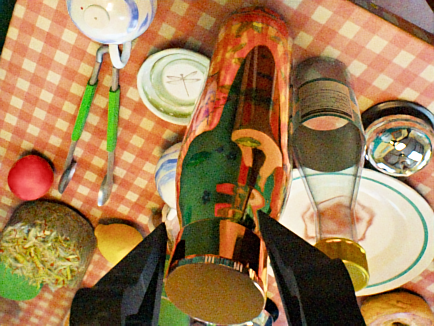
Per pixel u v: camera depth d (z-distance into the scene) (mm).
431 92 448
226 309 224
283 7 432
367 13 421
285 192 265
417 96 453
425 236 518
